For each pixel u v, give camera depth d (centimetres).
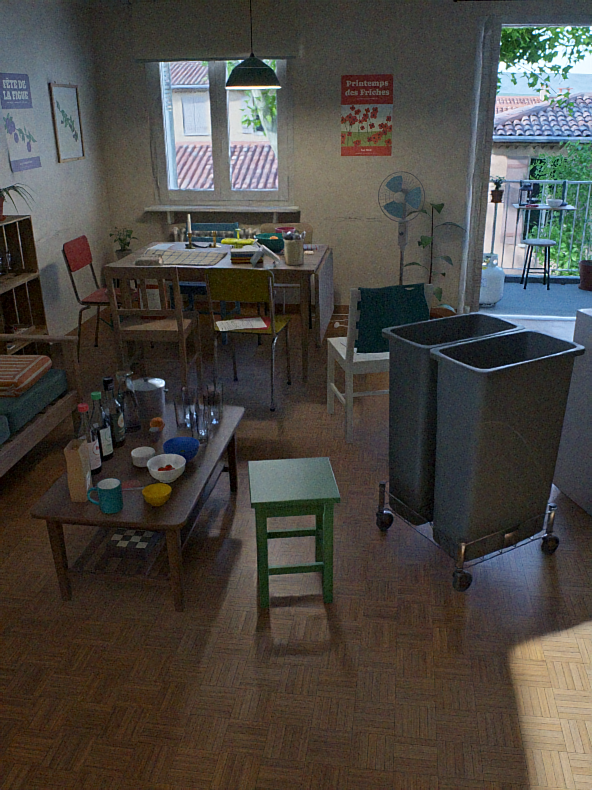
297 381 460.5
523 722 203.0
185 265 439.2
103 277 602.1
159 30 537.4
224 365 490.2
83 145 547.2
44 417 343.2
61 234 523.2
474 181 547.0
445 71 529.3
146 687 217.1
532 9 505.4
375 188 569.1
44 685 217.7
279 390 446.1
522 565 273.7
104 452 269.7
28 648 233.0
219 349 522.8
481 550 257.5
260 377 467.8
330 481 245.3
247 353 513.7
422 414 259.0
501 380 229.9
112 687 217.1
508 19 510.1
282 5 519.5
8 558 280.5
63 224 525.5
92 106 563.0
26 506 317.6
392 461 281.9
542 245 666.2
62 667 225.0
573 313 606.8
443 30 518.9
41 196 490.9
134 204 601.5
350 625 243.0
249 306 620.7
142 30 539.0
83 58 542.3
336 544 288.5
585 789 182.0
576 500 312.7
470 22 514.3
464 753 193.4
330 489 240.2
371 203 574.1
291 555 281.6
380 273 594.9
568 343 250.1
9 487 333.7
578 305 631.2
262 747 196.1
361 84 540.9
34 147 477.3
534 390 239.5
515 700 210.8
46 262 503.0
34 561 278.6
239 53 535.8
